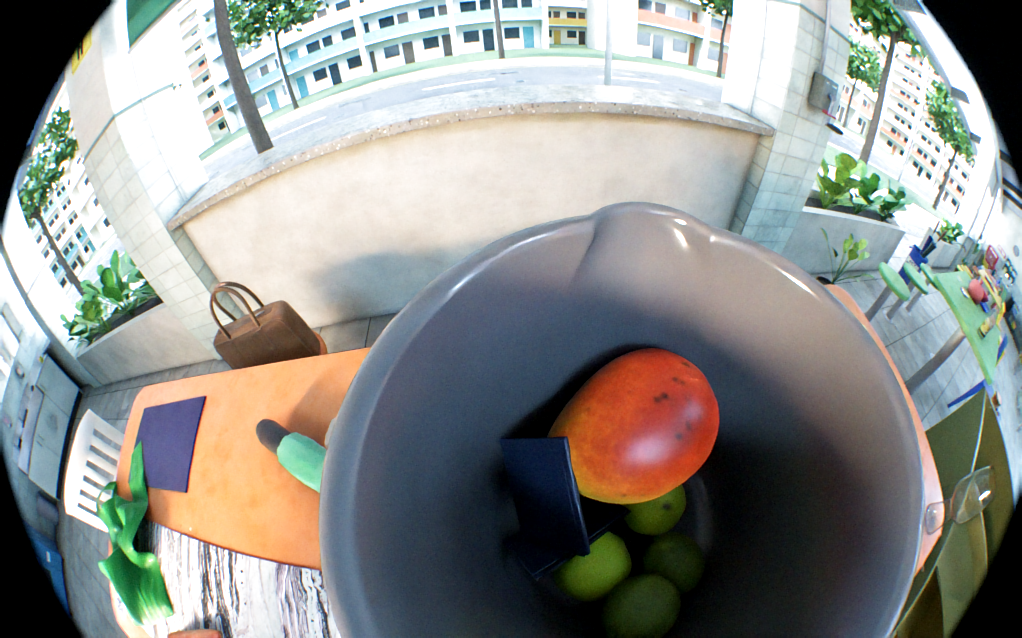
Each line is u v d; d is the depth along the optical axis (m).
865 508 0.103
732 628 0.135
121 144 0.367
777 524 0.185
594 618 0.230
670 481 0.200
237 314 1.276
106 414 1.145
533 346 0.255
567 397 0.324
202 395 0.418
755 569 0.176
